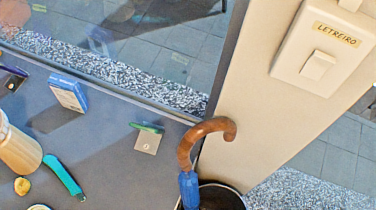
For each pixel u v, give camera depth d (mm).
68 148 785
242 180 823
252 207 1285
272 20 313
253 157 653
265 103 456
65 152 779
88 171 761
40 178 740
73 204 719
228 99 488
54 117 823
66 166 762
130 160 783
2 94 843
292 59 309
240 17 439
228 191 868
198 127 498
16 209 694
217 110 534
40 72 887
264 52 361
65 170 737
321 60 279
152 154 795
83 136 804
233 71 419
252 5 306
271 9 300
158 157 792
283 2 286
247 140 591
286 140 530
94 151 787
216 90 640
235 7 425
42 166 756
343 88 355
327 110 407
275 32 326
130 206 729
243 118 522
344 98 370
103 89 879
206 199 1071
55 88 739
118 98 863
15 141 635
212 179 924
